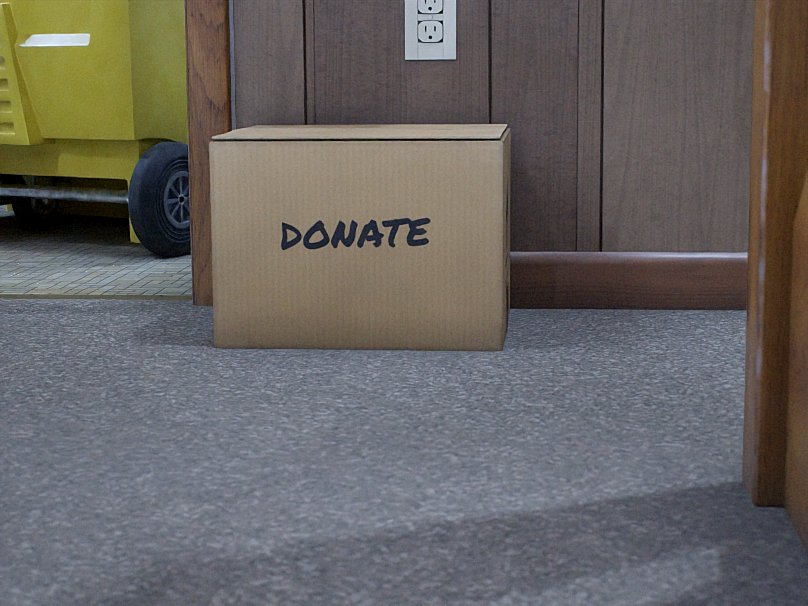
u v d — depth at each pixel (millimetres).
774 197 1219
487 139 1887
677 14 2150
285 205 1909
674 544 1166
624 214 2199
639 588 1071
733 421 1547
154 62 2765
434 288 1909
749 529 1200
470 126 2105
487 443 1468
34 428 1538
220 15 2196
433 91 2197
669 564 1121
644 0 2152
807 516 1138
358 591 1070
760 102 1229
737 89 2158
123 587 1081
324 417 1577
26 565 1128
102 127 2770
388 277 1912
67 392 1700
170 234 2776
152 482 1343
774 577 1091
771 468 1251
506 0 2169
